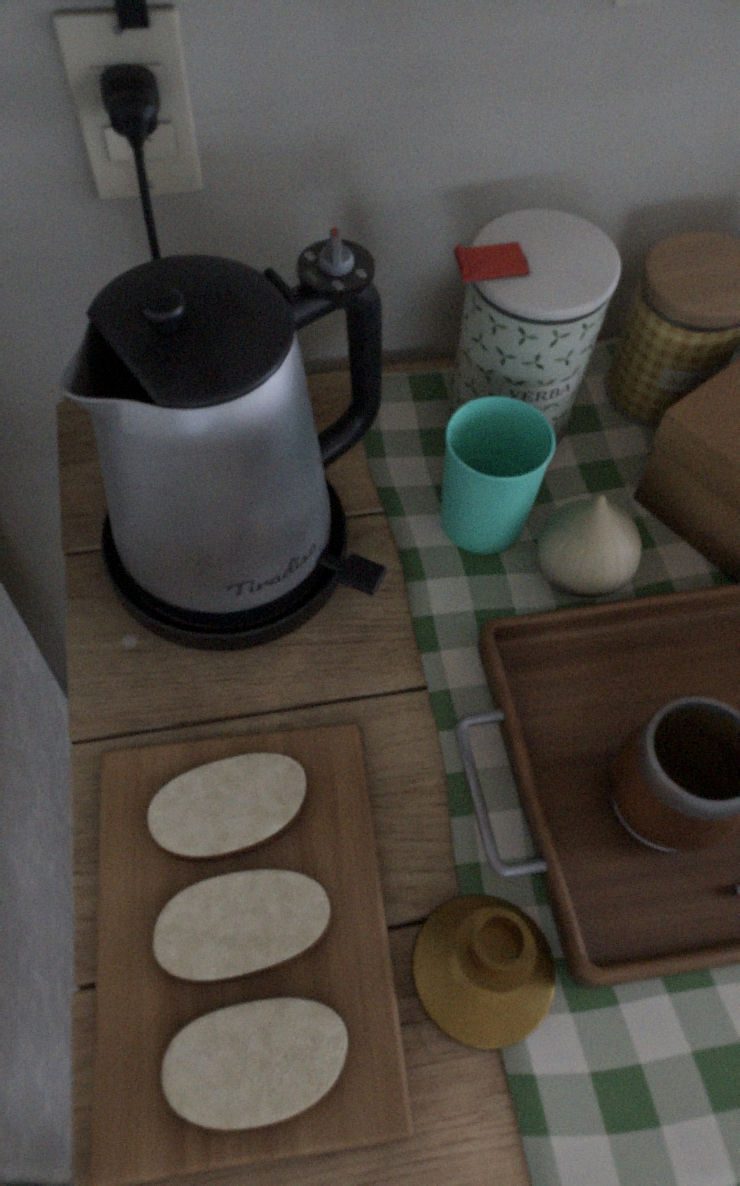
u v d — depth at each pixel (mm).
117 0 566
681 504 723
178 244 725
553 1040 562
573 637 692
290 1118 519
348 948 571
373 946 572
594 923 590
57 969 924
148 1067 539
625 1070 555
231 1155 519
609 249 676
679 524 737
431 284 799
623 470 779
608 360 840
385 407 809
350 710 667
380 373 670
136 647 690
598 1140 537
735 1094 550
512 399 684
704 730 607
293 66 629
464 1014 560
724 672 680
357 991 559
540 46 648
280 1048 531
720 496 683
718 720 584
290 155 680
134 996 557
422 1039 562
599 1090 550
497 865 586
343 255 573
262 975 563
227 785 607
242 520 595
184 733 657
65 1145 881
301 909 569
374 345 640
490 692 665
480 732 658
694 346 723
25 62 601
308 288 574
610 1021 568
